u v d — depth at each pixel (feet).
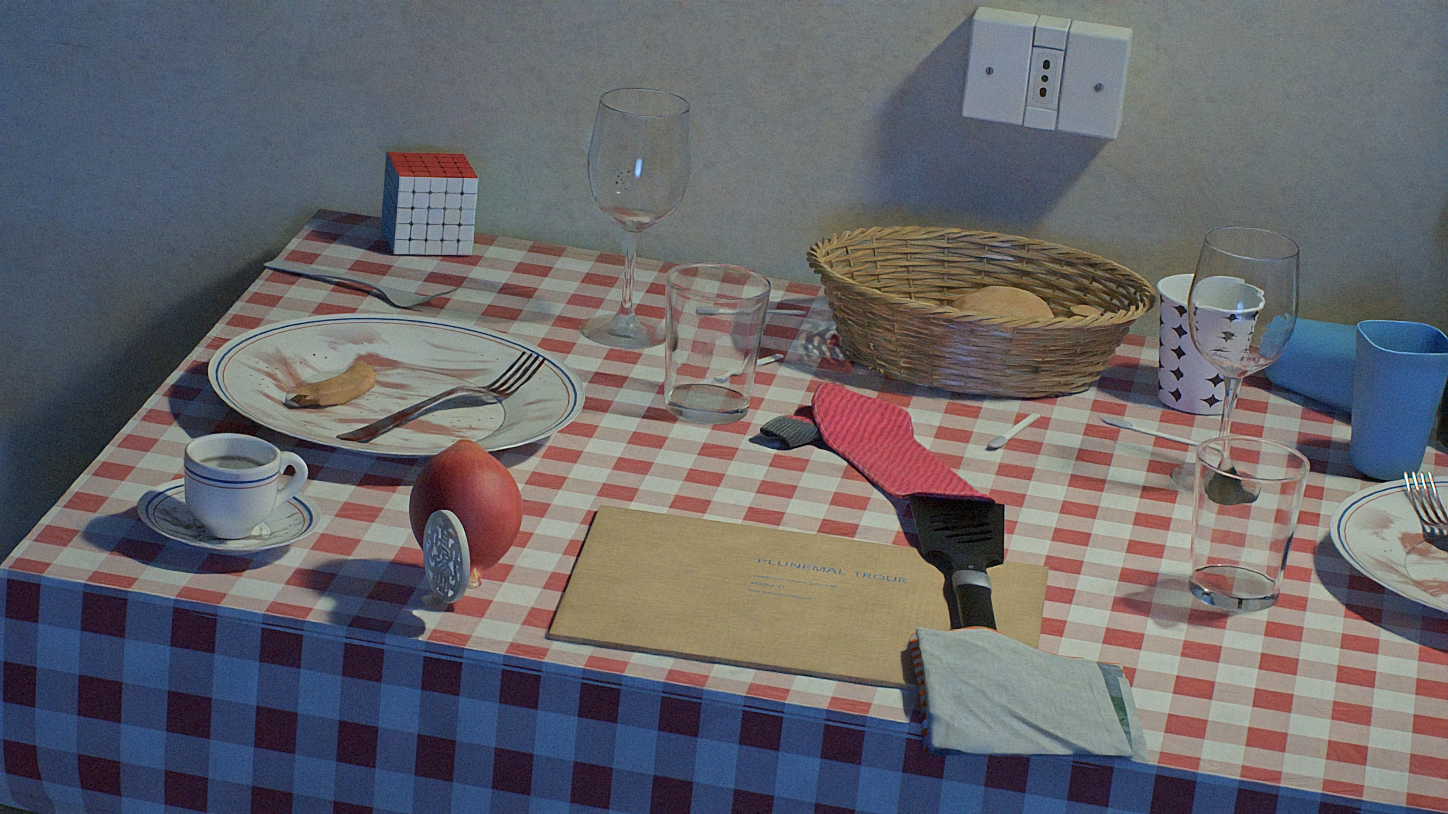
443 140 10.722
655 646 8.454
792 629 8.589
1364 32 10.138
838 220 10.578
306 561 8.723
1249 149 10.296
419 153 10.607
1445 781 8.218
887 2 10.359
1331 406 10.095
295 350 9.690
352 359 9.733
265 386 9.493
